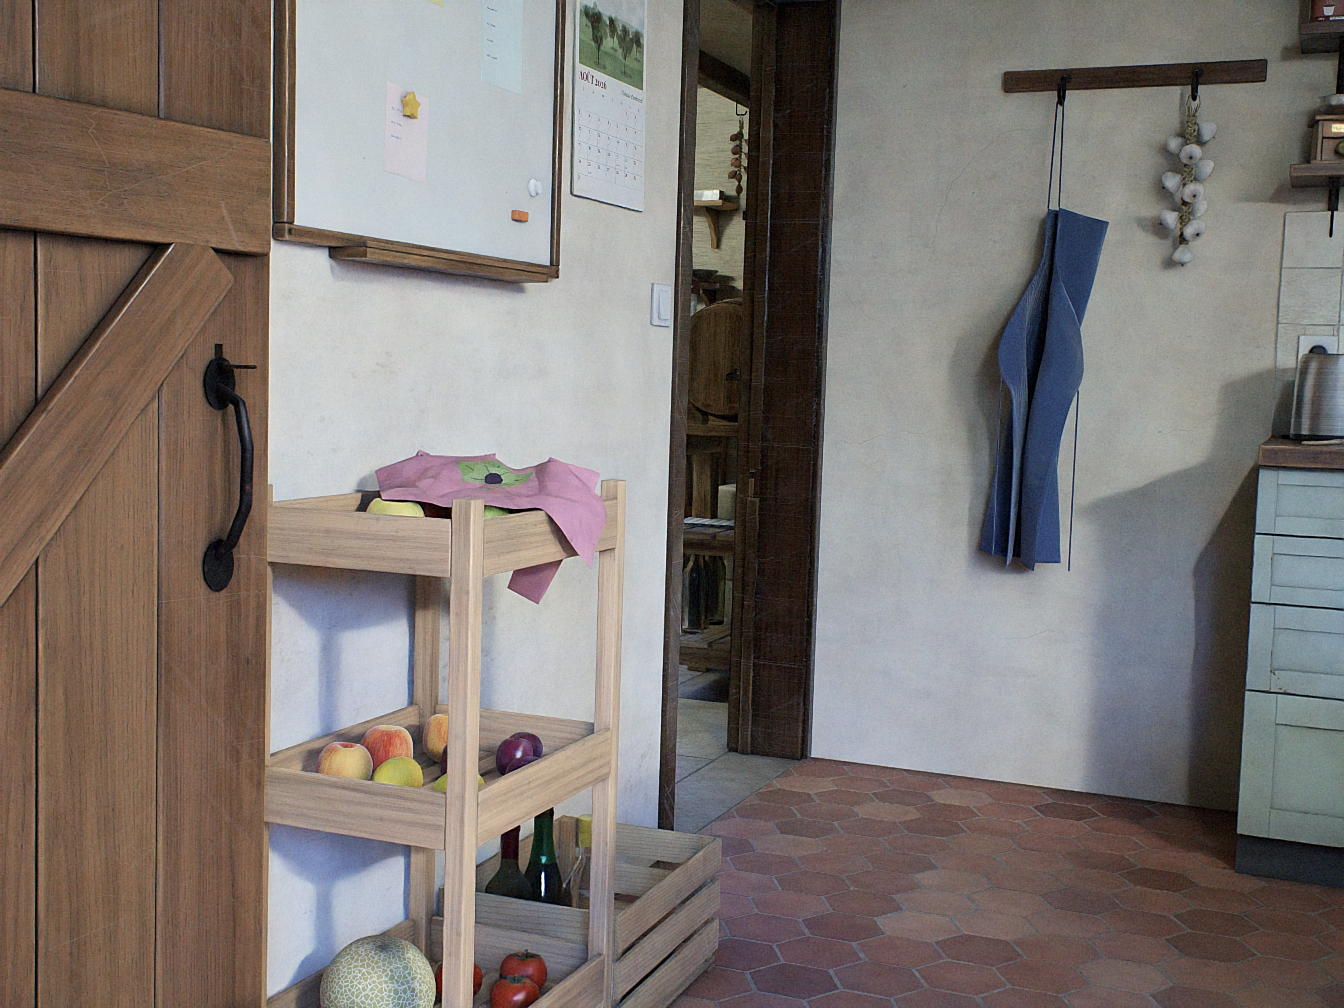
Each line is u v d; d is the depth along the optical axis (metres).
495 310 2.519
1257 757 3.249
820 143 4.049
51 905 1.520
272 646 2.035
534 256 2.605
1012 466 3.775
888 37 4.023
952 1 3.956
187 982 1.676
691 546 4.897
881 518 4.113
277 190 1.973
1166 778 3.884
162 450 1.596
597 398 2.890
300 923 2.131
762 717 4.214
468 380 2.454
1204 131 3.677
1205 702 3.837
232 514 1.683
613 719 2.208
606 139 2.839
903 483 4.085
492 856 2.576
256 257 1.687
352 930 2.249
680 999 2.577
